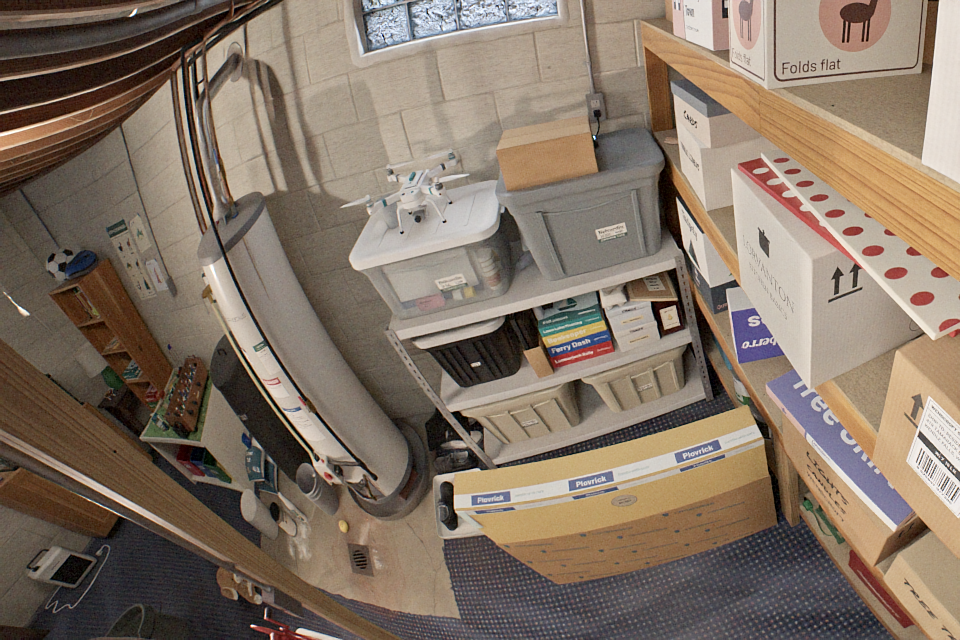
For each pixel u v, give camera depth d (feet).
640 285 5.435
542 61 4.726
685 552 3.973
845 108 1.788
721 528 4.034
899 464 1.582
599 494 2.891
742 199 2.486
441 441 4.381
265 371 1.574
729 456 3.459
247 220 1.742
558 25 4.682
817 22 2.005
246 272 1.593
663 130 5.754
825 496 2.803
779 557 4.171
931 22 2.637
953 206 1.251
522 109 4.776
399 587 1.755
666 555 3.826
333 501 2.166
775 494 5.026
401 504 3.181
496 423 4.503
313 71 2.863
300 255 3.139
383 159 3.819
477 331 3.966
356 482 2.595
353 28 3.103
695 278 5.314
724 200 3.937
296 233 3.060
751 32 2.066
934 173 1.294
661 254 5.203
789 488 4.002
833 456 2.505
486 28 4.176
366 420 3.148
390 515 2.784
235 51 1.692
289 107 2.701
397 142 3.891
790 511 4.324
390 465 3.249
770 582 3.839
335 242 3.546
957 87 1.110
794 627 3.288
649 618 3.134
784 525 4.601
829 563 4.120
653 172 4.588
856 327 2.174
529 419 4.809
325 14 2.774
